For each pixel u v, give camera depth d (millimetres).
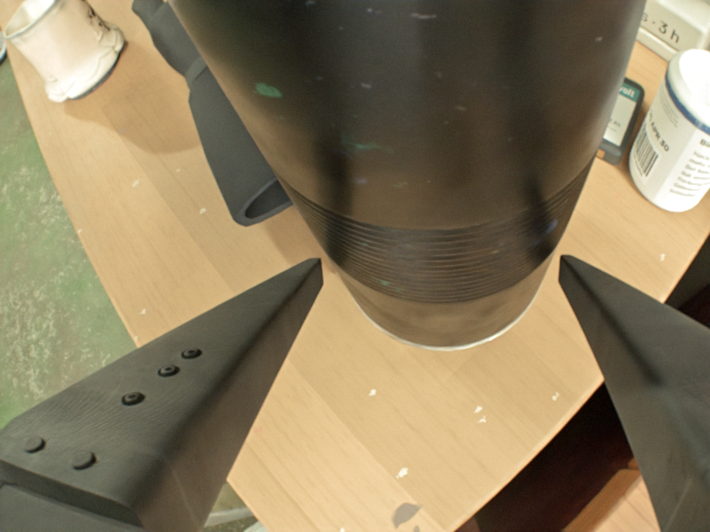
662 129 180
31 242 1507
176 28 288
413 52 57
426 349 222
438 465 202
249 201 234
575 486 442
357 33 54
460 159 79
